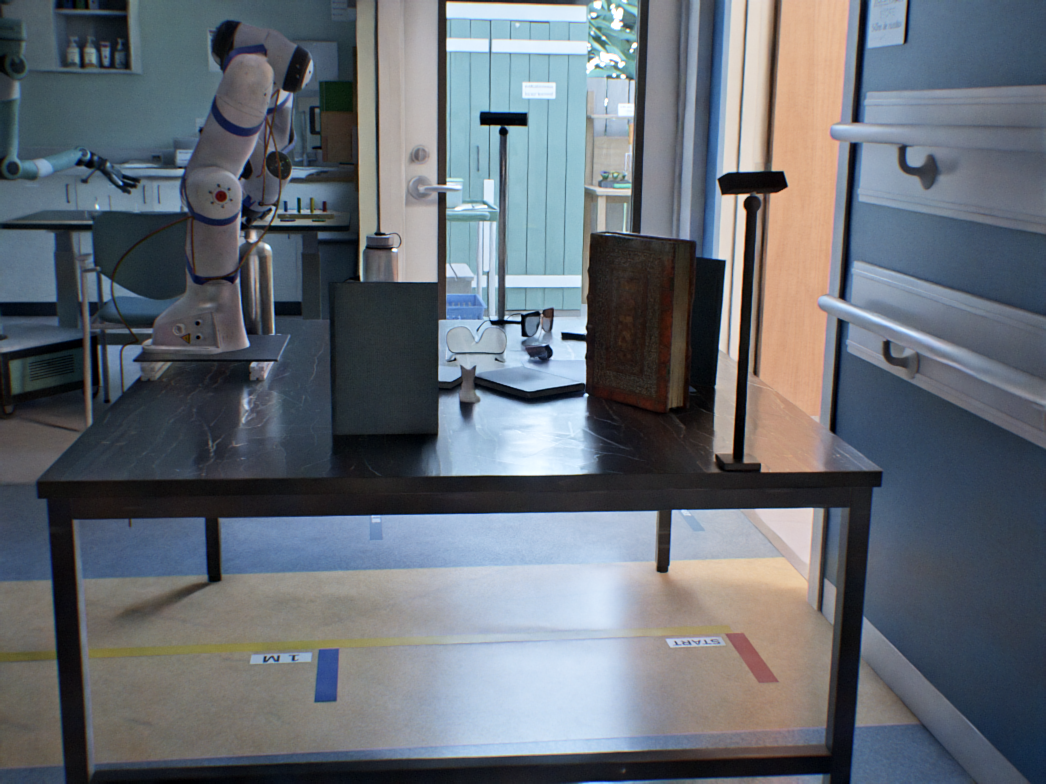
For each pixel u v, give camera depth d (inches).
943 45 100.31
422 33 168.05
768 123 170.15
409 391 84.21
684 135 173.33
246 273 116.19
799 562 142.35
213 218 101.10
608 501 77.07
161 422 86.87
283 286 303.52
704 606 129.37
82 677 76.19
